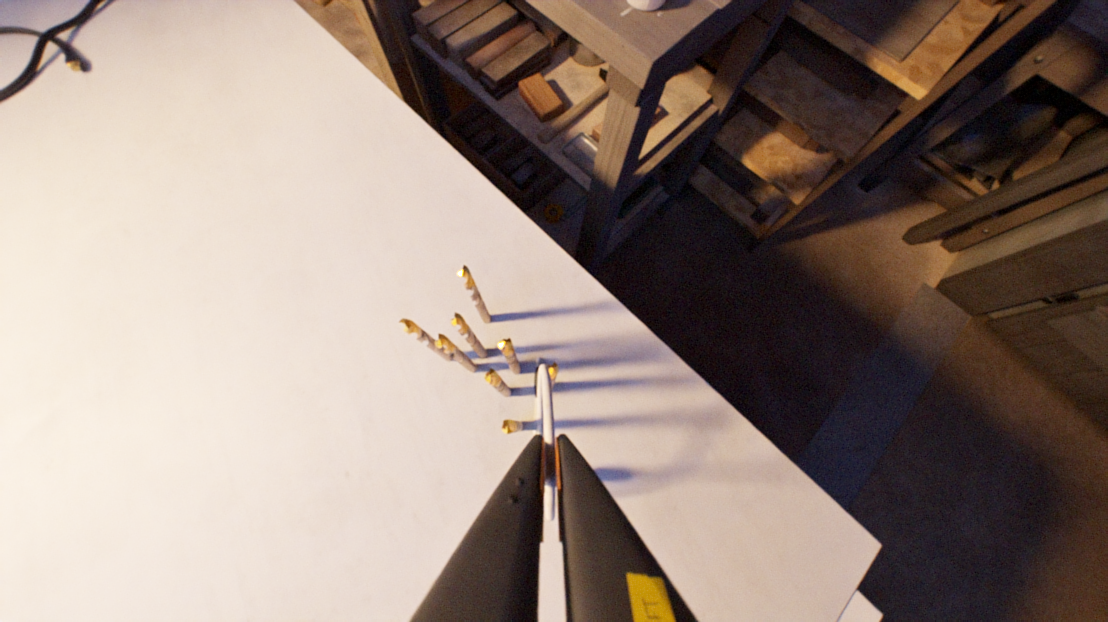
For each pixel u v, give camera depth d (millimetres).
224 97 468
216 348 373
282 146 450
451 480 347
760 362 1211
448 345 262
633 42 432
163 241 405
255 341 377
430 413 364
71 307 379
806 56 922
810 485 361
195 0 516
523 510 115
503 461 354
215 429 351
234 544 323
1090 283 1010
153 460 340
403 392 369
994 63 1324
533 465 143
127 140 442
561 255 424
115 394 356
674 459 362
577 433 365
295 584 317
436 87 1058
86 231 405
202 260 401
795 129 1060
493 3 879
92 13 500
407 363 378
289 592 315
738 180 1261
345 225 422
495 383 259
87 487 331
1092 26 851
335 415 360
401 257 413
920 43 748
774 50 950
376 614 313
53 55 475
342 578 320
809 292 1297
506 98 857
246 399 360
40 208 410
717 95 885
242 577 316
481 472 350
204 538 324
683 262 1309
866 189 1429
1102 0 882
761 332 1243
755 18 721
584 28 461
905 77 716
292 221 420
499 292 406
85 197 417
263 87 476
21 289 382
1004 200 1092
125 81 468
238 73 481
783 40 933
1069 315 1071
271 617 309
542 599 322
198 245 406
